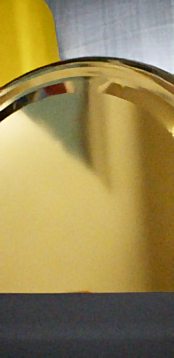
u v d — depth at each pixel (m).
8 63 0.207
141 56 0.219
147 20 0.222
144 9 0.223
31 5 0.214
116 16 0.227
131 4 0.226
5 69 0.207
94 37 0.228
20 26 0.210
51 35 0.219
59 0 0.238
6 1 0.214
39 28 0.212
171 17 0.218
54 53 0.217
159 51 0.217
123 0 0.228
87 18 0.231
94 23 0.230
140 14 0.223
